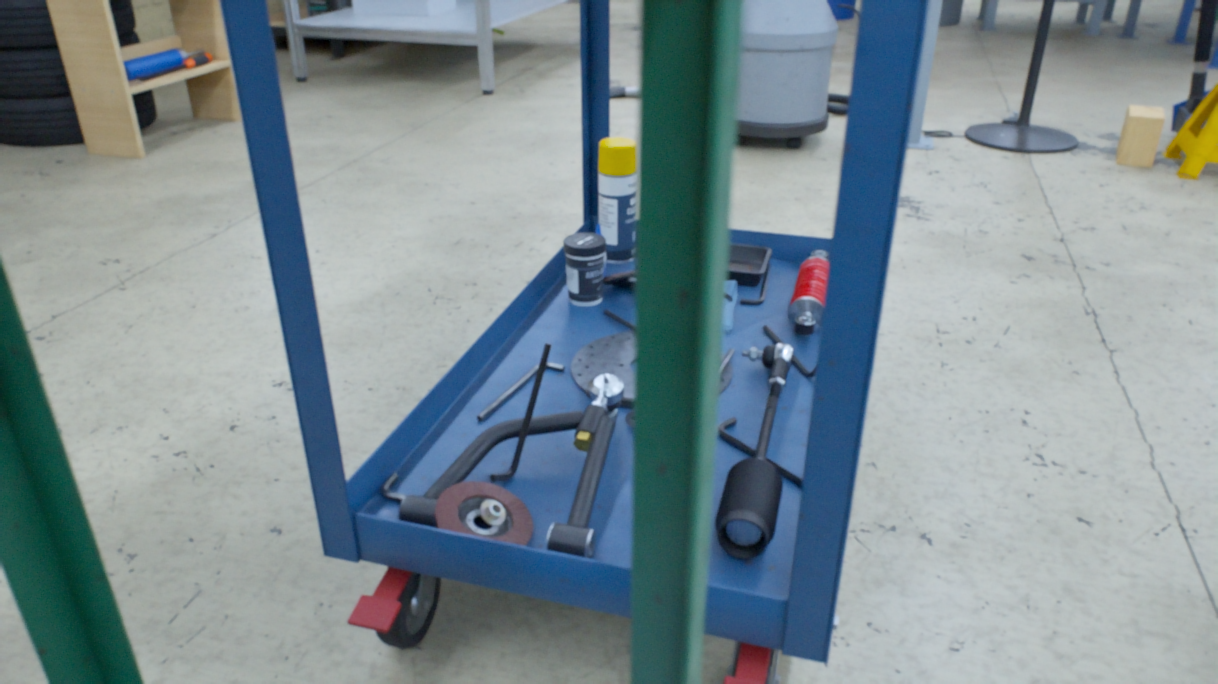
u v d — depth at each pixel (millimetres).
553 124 2986
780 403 1151
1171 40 4396
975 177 2461
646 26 348
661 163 371
